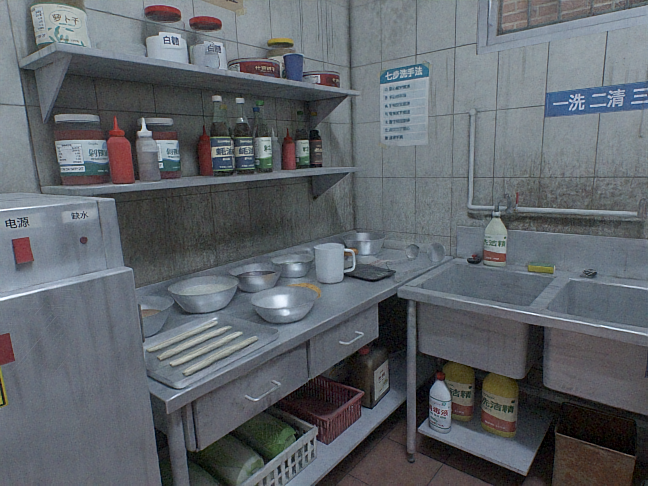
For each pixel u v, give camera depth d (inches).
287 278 74.77
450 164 82.85
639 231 65.94
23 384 28.24
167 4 59.58
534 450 66.45
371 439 79.80
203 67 52.95
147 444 35.74
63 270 31.03
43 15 44.30
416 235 90.33
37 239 29.56
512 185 76.38
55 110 50.28
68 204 30.85
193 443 42.04
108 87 54.61
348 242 89.41
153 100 59.38
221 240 70.79
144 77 54.70
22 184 48.48
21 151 48.10
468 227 82.09
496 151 77.04
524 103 72.75
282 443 60.41
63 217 30.67
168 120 55.54
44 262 30.03
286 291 60.64
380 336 96.01
